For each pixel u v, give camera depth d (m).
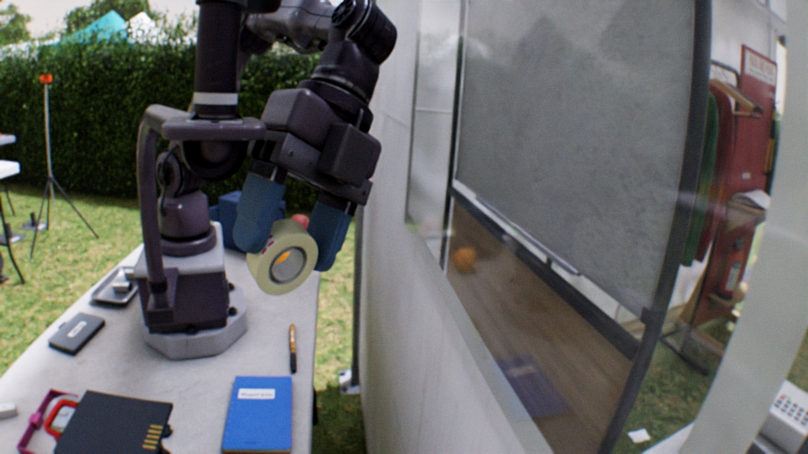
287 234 0.240
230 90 0.196
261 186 0.230
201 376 0.498
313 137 0.240
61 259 1.815
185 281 0.527
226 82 0.192
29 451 0.203
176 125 0.167
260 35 0.452
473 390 0.250
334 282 2.318
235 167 0.219
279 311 0.735
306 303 0.783
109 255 2.044
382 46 0.293
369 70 0.278
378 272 0.840
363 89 0.273
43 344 0.416
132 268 0.741
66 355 0.422
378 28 0.284
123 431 0.213
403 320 0.533
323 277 2.367
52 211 2.487
